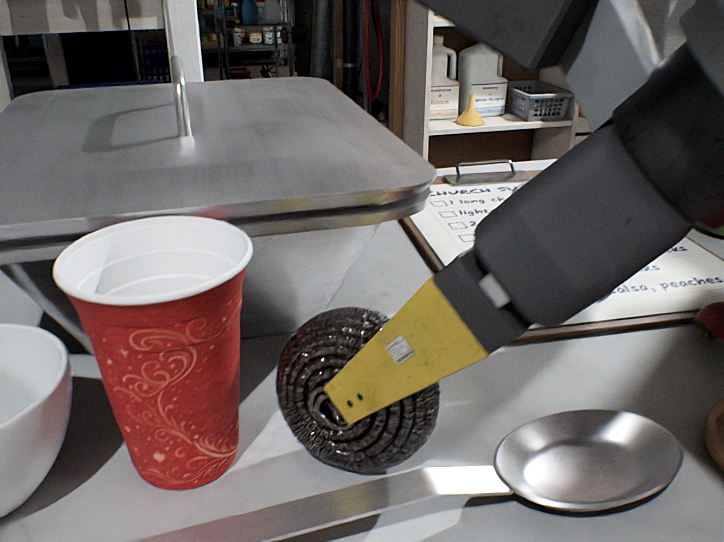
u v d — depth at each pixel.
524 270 0.186
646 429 0.323
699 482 0.310
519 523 0.289
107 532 0.284
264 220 0.336
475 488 0.281
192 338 0.264
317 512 0.264
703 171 0.180
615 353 0.409
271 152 0.377
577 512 0.294
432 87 2.391
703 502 0.299
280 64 6.000
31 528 0.285
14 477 0.266
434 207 0.618
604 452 0.321
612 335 0.428
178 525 0.288
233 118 0.450
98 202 0.323
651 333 0.430
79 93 0.529
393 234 0.575
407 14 2.326
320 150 0.381
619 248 0.182
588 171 0.185
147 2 2.008
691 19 0.177
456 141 2.660
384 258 0.532
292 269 0.382
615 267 0.181
